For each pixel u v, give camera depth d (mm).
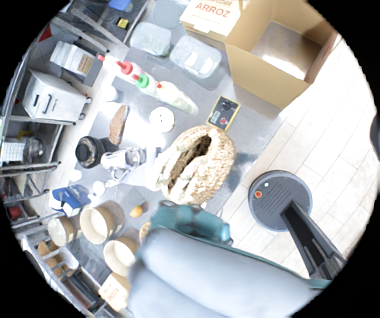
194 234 127
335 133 1182
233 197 1452
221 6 518
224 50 582
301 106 1256
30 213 2532
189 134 405
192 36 616
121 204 750
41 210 2389
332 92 1173
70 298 684
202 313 50
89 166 708
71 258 1064
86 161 696
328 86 1180
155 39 614
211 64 587
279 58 525
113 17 1559
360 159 1122
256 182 1198
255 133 562
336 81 1157
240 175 583
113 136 732
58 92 1460
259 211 1183
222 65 586
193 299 54
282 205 1132
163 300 58
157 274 63
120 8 1407
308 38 490
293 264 1304
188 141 382
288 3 403
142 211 691
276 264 54
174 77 646
